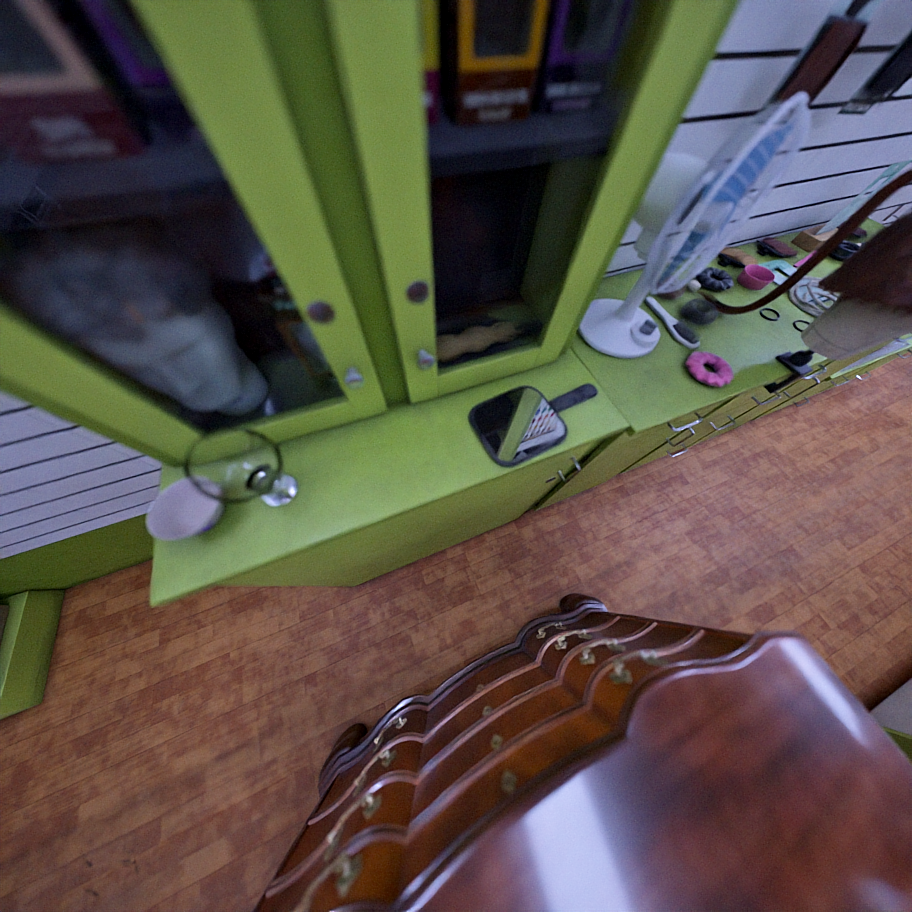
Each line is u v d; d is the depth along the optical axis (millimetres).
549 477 800
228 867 870
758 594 1283
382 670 1106
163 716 1022
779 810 378
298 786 954
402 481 519
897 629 1239
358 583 1173
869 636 1222
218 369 424
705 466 1576
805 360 662
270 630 1153
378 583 1246
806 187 841
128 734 997
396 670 1108
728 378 641
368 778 647
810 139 705
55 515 832
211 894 846
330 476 518
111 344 326
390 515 490
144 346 340
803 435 1698
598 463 911
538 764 441
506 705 651
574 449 586
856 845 366
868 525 1453
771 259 915
